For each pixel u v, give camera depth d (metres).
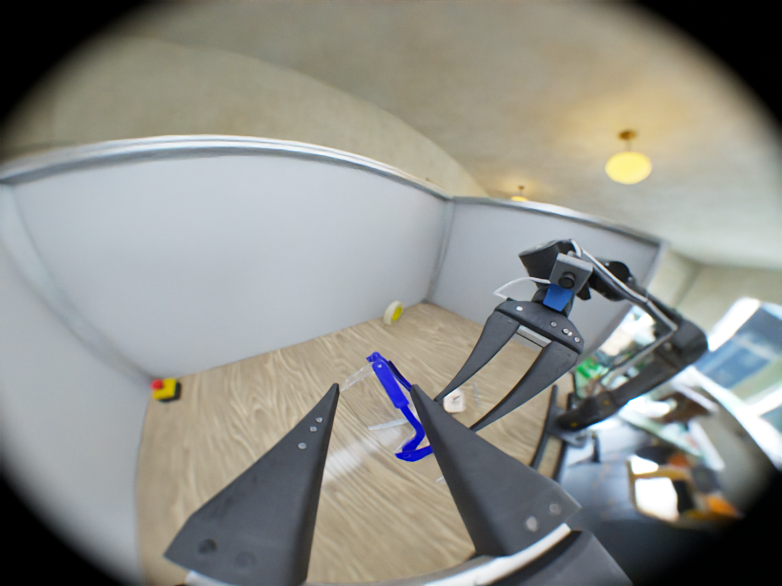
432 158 1.056
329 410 0.061
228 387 0.255
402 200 0.477
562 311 0.105
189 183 0.093
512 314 0.129
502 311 0.139
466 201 0.567
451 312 0.850
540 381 0.070
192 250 0.174
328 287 0.491
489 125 0.435
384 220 0.486
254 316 0.359
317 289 0.468
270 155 0.163
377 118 0.497
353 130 0.516
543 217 0.371
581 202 0.961
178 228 0.128
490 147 0.747
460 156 1.098
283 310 0.419
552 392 0.298
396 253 0.607
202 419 0.131
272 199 0.243
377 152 0.746
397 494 0.090
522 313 0.124
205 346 0.264
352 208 0.391
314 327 0.530
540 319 0.111
